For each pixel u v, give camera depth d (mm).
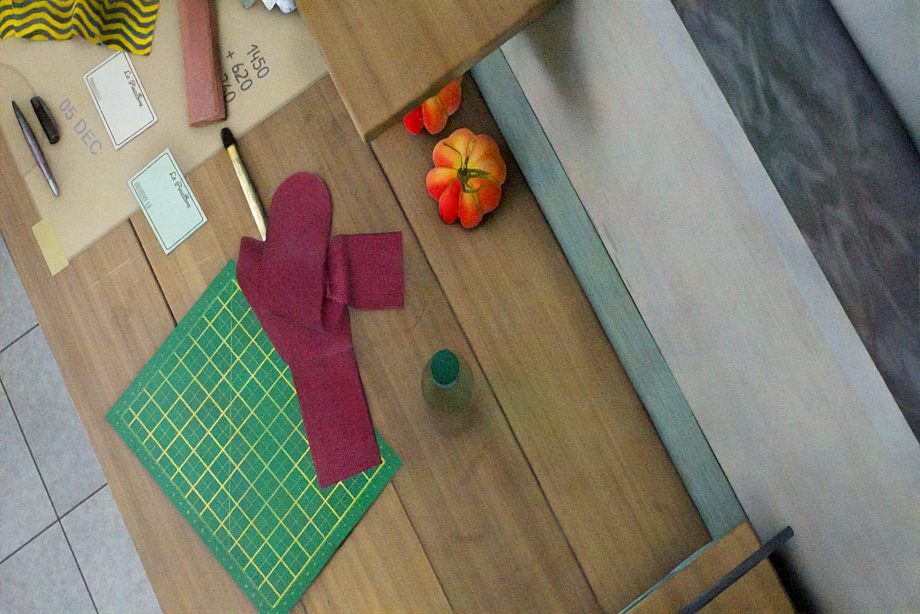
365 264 1549
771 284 901
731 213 914
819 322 593
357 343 1534
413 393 1520
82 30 1609
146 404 1527
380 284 1543
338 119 1588
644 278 1239
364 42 1025
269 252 1541
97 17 1621
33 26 1620
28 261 1571
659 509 1481
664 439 1486
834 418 903
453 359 1319
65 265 1567
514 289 1537
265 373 1528
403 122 1583
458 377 1333
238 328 1540
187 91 1588
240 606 1482
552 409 1508
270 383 1526
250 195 1561
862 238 488
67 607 2388
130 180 1582
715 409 1207
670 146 977
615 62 1013
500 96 1490
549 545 1480
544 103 1305
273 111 1593
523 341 1525
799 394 952
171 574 1492
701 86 599
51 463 2440
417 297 1541
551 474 1494
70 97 1608
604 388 1510
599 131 1152
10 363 2480
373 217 1562
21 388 2470
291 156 1581
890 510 879
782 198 547
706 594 1046
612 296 1404
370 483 1498
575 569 1473
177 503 1504
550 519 1485
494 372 1520
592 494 1488
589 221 1345
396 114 1016
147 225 1573
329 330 1526
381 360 1529
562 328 1526
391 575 1481
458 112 1582
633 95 1008
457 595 1474
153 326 1549
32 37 1619
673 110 933
